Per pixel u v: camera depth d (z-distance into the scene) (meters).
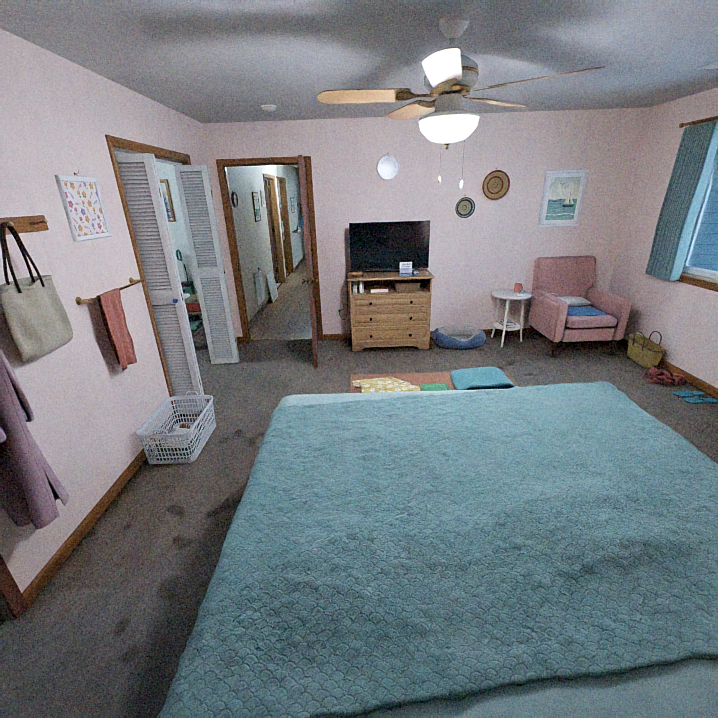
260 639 0.967
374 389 2.557
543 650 0.928
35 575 1.832
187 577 1.886
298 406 2.047
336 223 4.407
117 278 2.525
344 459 1.624
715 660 0.906
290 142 4.090
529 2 1.658
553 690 0.862
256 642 0.962
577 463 1.551
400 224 4.165
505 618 1.001
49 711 1.404
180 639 1.620
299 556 1.155
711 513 1.297
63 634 1.654
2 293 1.632
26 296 1.744
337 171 4.198
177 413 3.134
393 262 4.322
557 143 4.096
